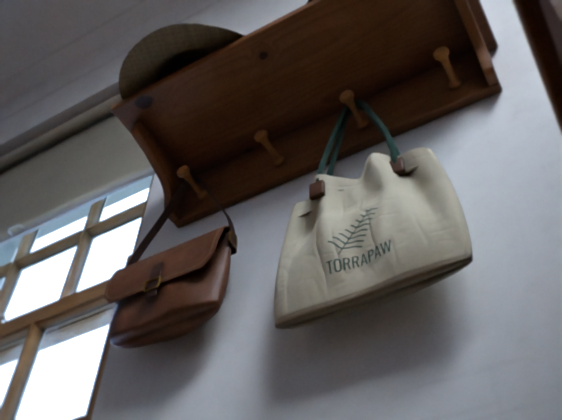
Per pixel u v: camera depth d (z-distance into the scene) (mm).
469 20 1191
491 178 1067
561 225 939
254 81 1346
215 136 1436
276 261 1201
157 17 2352
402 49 1290
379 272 939
